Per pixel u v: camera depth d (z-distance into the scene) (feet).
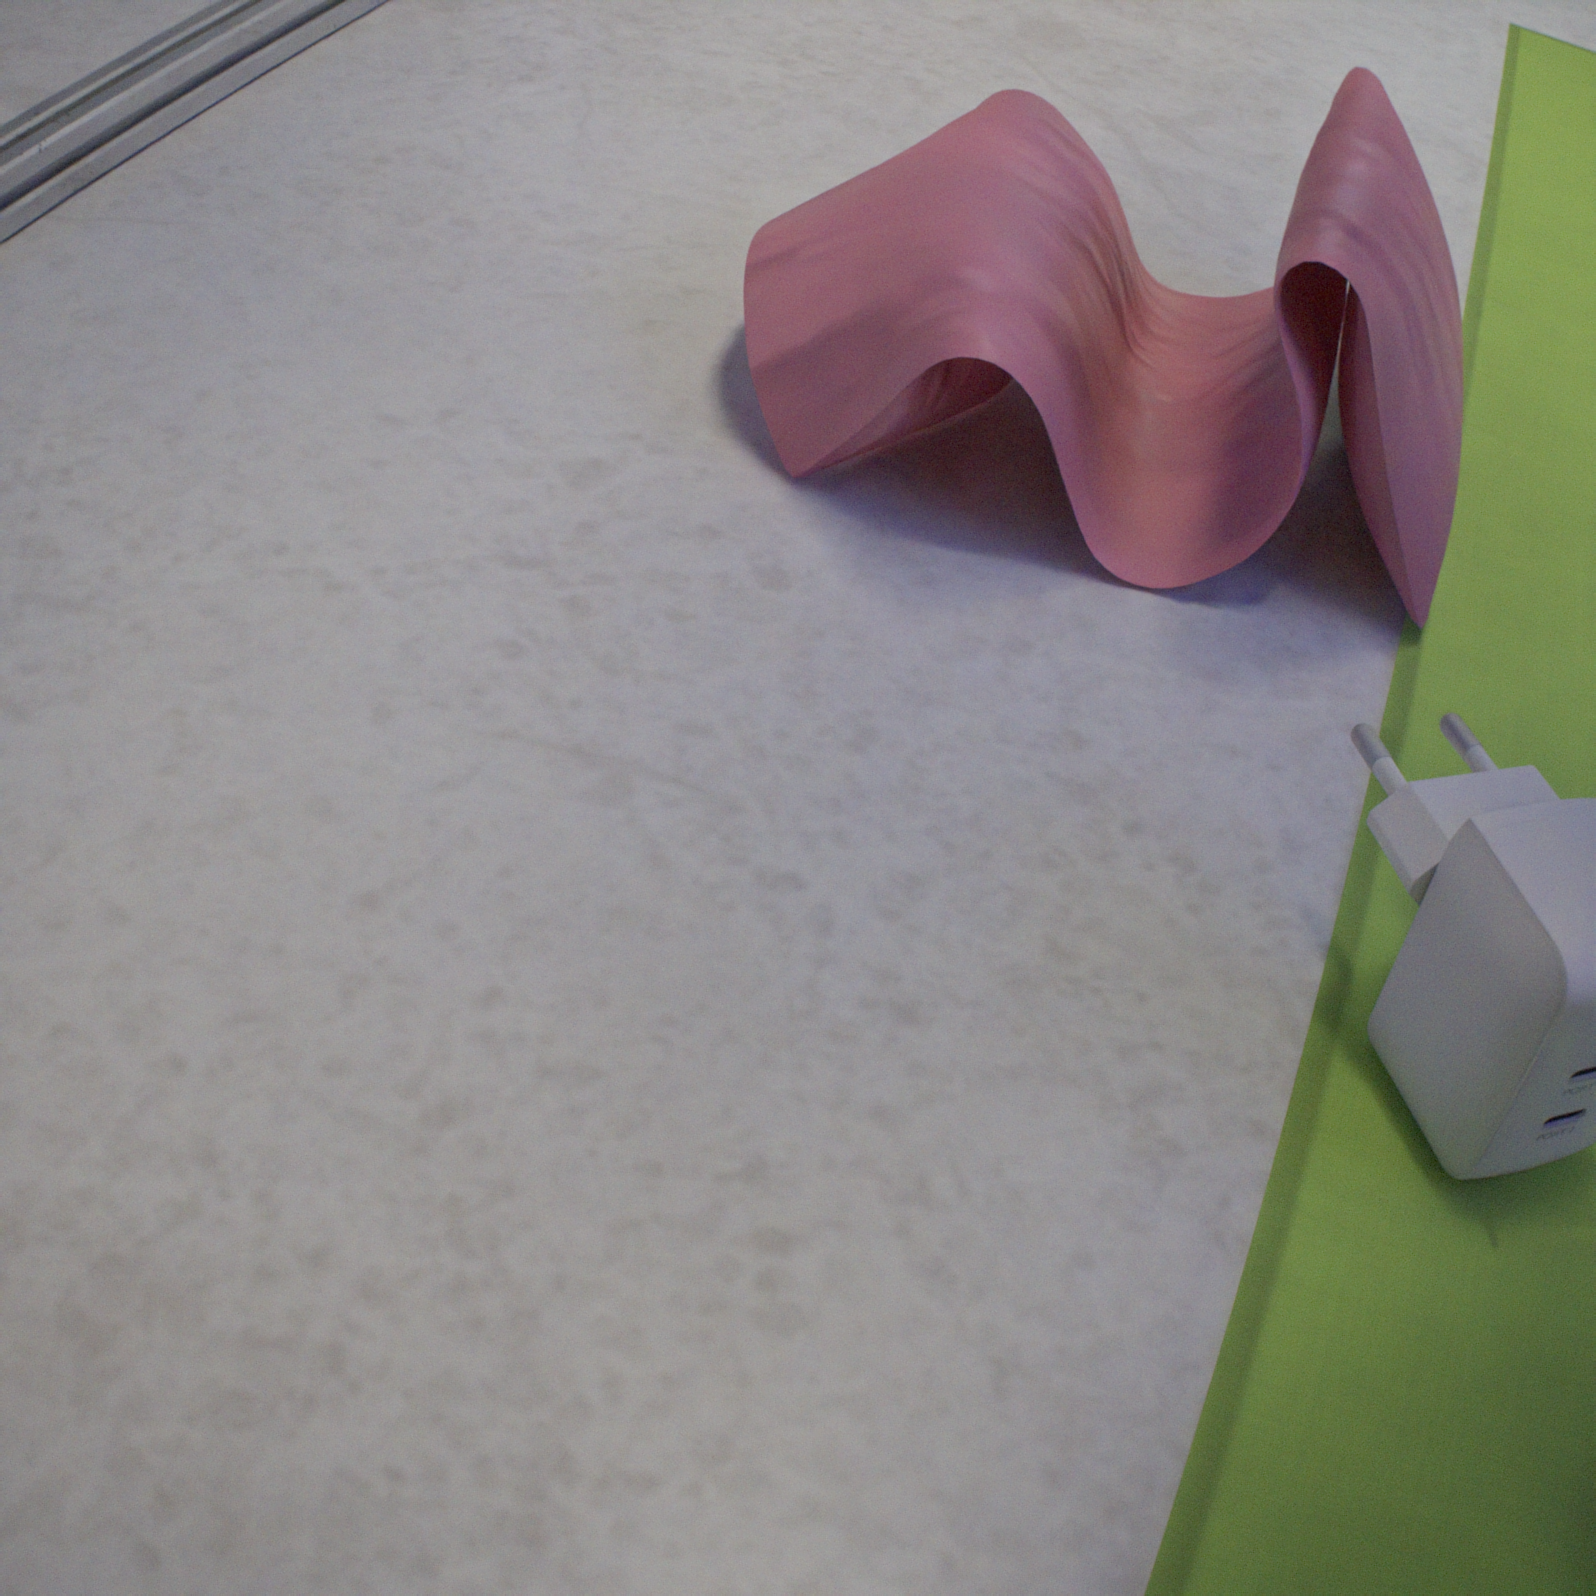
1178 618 1.279
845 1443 0.822
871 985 1.017
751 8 2.011
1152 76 1.999
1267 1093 0.991
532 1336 0.844
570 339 1.452
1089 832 1.119
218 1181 0.882
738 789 1.113
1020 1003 1.019
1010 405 1.449
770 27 1.973
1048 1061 0.993
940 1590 0.774
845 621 1.235
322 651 1.162
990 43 2.010
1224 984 1.044
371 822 1.063
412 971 0.989
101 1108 0.902
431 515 1.272
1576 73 2.256
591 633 1.200
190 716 1.108
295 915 1.007
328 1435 0.794
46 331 1.401
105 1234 0.851
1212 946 1.064
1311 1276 0.906
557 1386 0.827
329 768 1.089
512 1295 0.858
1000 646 1.235
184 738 1.094
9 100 1.710
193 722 1.104
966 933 1.052
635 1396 0.828
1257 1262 0.910
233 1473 0.774
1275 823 1.143
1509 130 2.047
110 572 1.196
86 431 1.308
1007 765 1.153
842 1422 0.830
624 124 1.750
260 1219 0.870
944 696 1.193
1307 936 1.077
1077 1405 0.847
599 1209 0.898
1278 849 1.127
